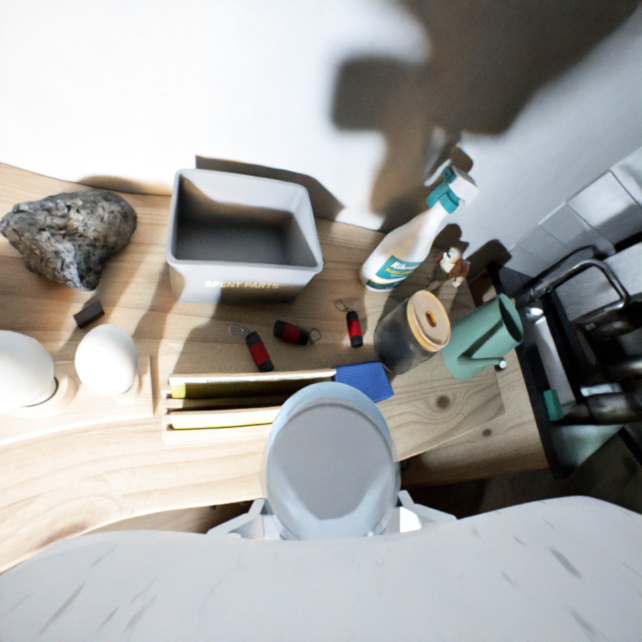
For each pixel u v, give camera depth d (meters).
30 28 0.257
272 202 0.462
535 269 1.047
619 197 0.718
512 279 0.956
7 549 0.224
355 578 0.058
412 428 0.498
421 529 0.075
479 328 0.536
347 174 0.517
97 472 0.260
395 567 0.060
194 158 0.405
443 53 0.339
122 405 0.289
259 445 0.368
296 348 0.454
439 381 0.578
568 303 1.057
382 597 0.051
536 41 0.348
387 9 0.287
